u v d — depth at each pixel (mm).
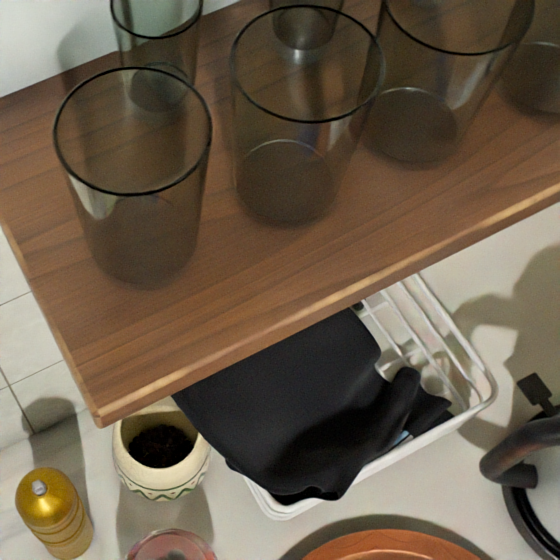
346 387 853
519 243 1014
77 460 907
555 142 449
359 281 414
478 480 883
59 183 447
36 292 418
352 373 847
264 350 844
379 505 874
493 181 439
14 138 462
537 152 447
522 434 720
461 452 897
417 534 840
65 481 721
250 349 411
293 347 844
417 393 903
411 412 885
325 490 763
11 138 462
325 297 411
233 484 889
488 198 434
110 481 895
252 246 425
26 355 756
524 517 845
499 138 452
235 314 408
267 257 422
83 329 407
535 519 836
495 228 439
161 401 863
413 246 422
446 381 910
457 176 441
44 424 913
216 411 800
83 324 408
